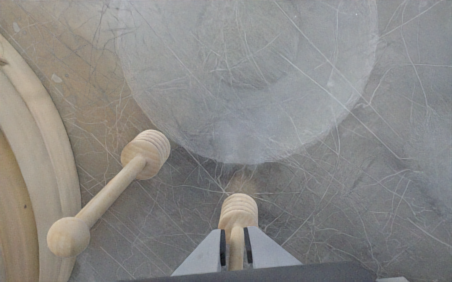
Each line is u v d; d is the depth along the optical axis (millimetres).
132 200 237
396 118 214
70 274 251
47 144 206
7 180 172
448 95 210
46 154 204
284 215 233
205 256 148
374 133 217
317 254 238
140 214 238
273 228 235
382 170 222
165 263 246
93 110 224
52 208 204
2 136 177
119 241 244
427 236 230
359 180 224
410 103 212
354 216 230
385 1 200
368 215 229
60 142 219
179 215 237
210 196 233
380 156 220
